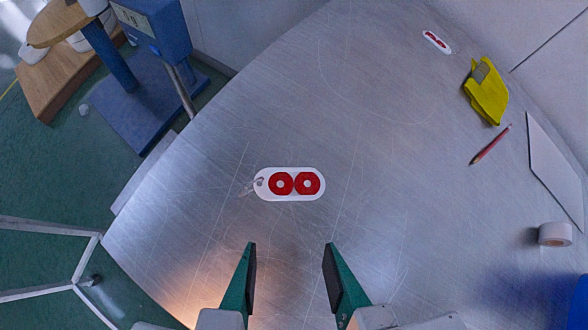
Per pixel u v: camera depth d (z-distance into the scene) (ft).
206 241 0.565
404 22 1.018
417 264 0.605
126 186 2.901
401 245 0.621
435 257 0.617
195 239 0.563
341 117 0.739
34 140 3.051
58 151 3.095
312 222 0.618
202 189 0.610
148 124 3.372
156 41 1.104
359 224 0.630
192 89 3.682
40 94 3.013
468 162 0.759
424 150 0.743
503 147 0.829
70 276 2.431
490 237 0.662
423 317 0.546
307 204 0.633
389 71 0.849
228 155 0.652
